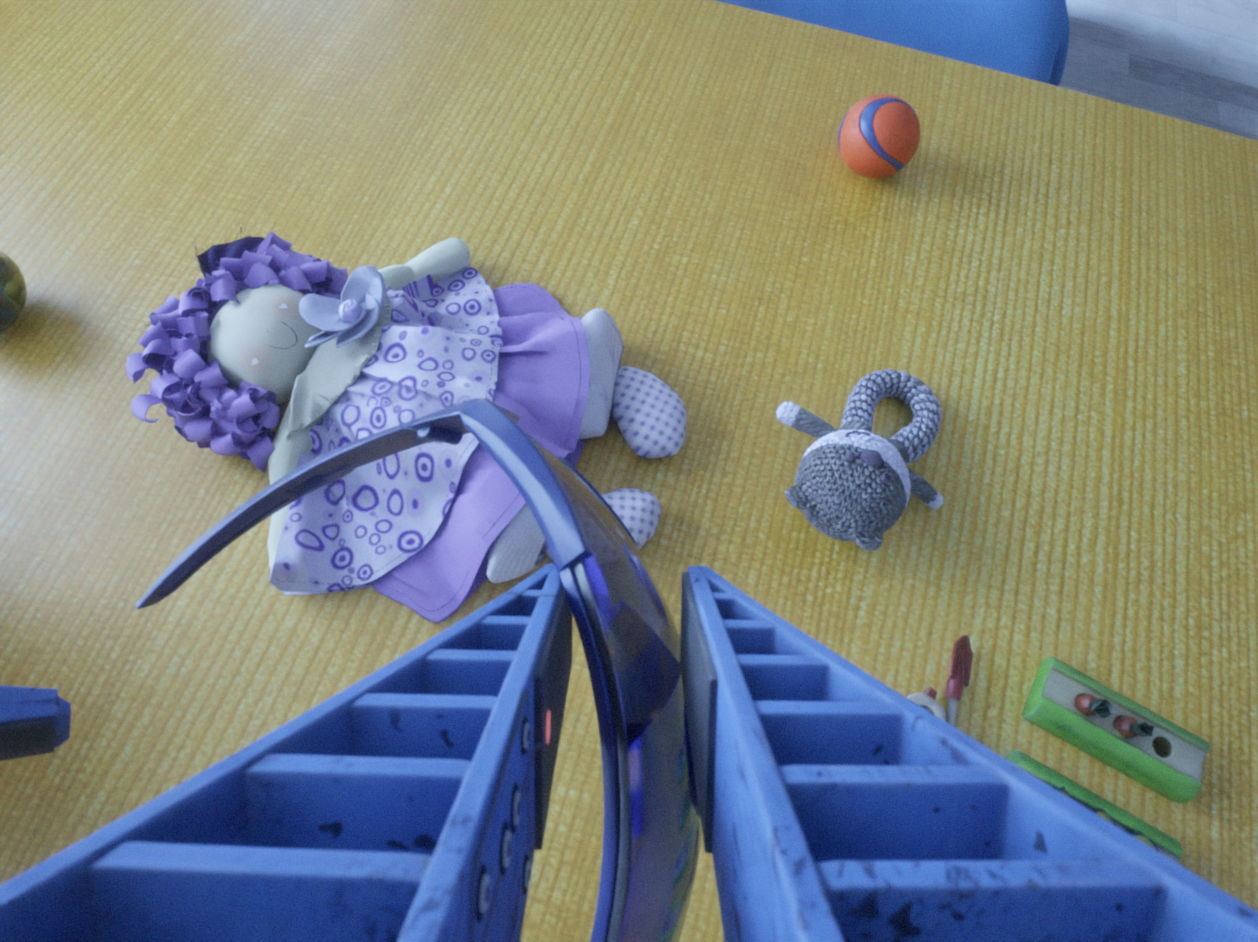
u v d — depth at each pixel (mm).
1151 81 2017
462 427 174
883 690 94
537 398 516
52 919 56
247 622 498
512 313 599
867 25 1264
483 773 74
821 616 515
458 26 746
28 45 717
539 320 589
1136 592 531
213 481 538
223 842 72
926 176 687
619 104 709
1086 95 744
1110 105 739
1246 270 659
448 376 507
